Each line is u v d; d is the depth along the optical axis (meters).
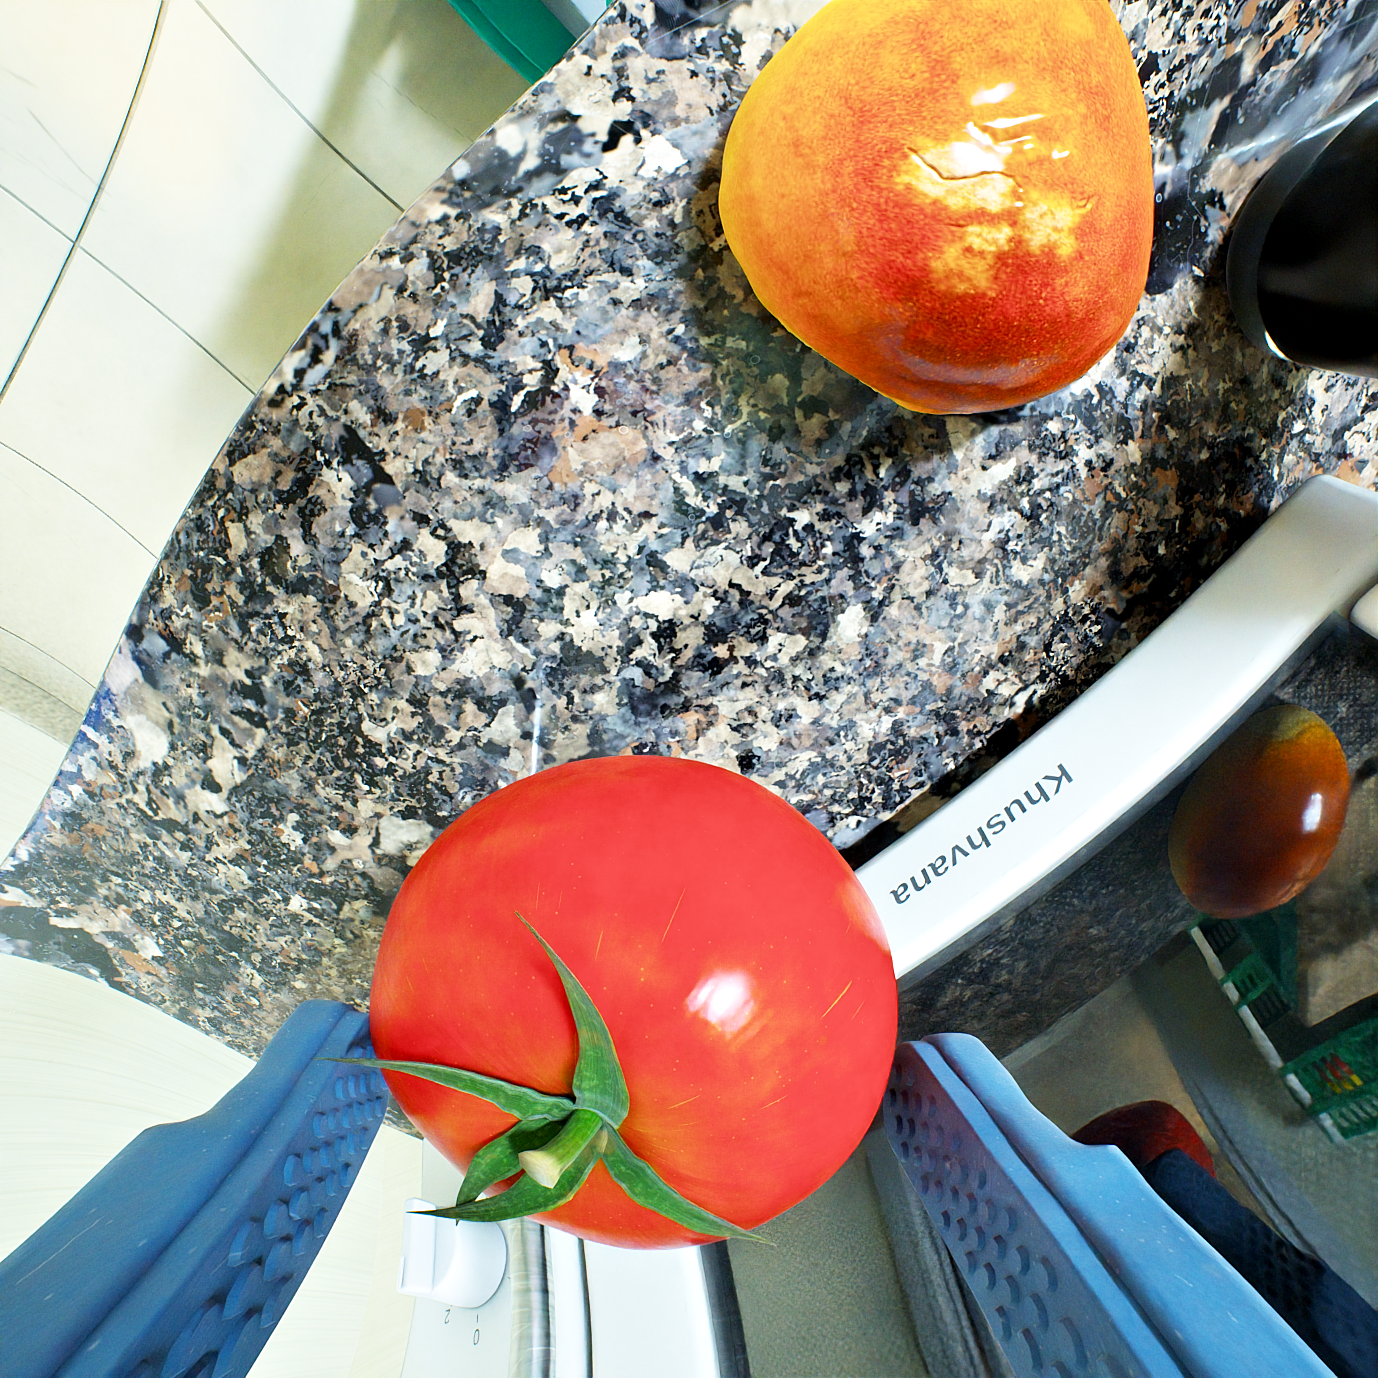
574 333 0.163
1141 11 0.134
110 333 0.795
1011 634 0.225
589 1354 0.181
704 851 0.075
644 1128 0.069
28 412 0.828
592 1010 0.063
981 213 0.108
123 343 0.803
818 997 0.072
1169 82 0.142
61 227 0.736
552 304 0.159
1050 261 0.114
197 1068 0.905
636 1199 0.069
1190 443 0.197
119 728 0.194
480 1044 0.070
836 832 0.257
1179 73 0.141
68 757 0.196
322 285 0.830
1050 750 0.214
